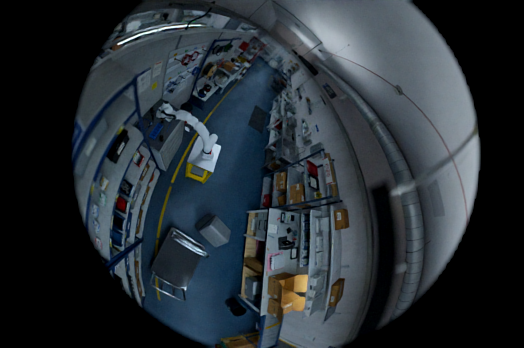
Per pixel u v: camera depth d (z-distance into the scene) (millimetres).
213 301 731
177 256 858
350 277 837
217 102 3061
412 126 568
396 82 503
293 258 1621
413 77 261
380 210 224
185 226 1393
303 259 1417
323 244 1446
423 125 379
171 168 1631
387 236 165
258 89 5098
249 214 2243
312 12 678
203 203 1842
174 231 1049
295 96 5136
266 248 1438
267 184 3008
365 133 1759
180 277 647
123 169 368
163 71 780
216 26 5109
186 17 1980
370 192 276
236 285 1278
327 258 1333
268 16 1736
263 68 7079
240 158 2916
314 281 923
